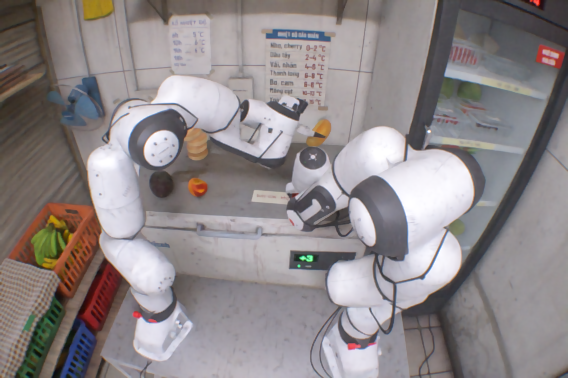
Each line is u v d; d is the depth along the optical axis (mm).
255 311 938
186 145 1441
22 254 1241
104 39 1238
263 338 863
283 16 1190
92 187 511
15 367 701
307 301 973
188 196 1136
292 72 1357
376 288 519
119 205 536
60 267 1073
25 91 1197
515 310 955
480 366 1101
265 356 815
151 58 1318
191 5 1157
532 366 769
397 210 333
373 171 433
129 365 759
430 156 381
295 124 800
